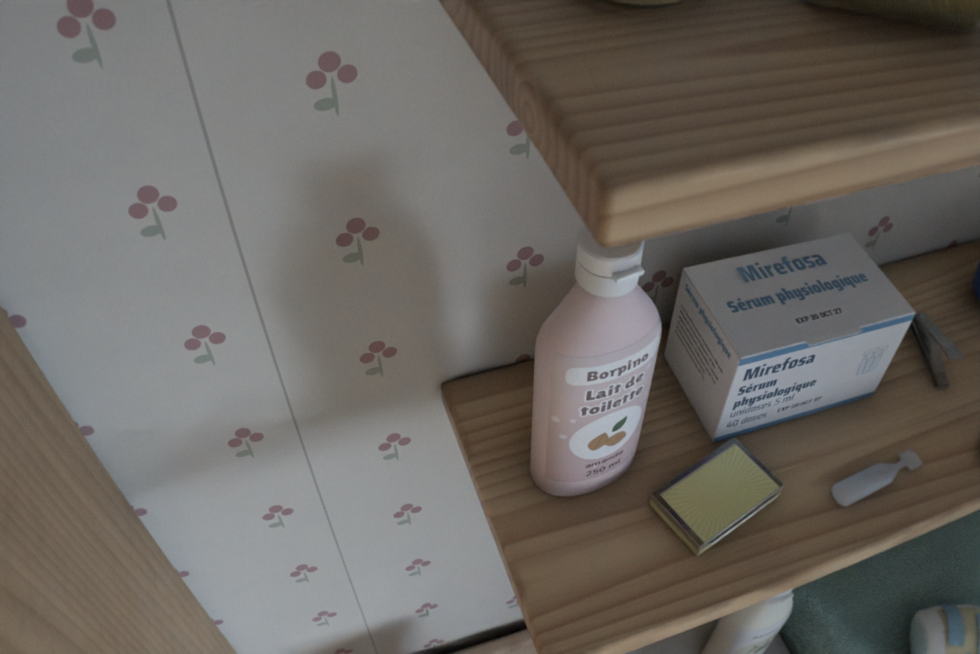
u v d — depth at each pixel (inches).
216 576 22.53
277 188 14.06
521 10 8.60
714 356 17.07
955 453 17.86
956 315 20.83
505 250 17.07
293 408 18.42
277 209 14.38
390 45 12.81
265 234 14.69
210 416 17.68
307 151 13.73
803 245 18.19
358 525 22.98
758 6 8.78
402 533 24.11
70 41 10.91
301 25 12.04
